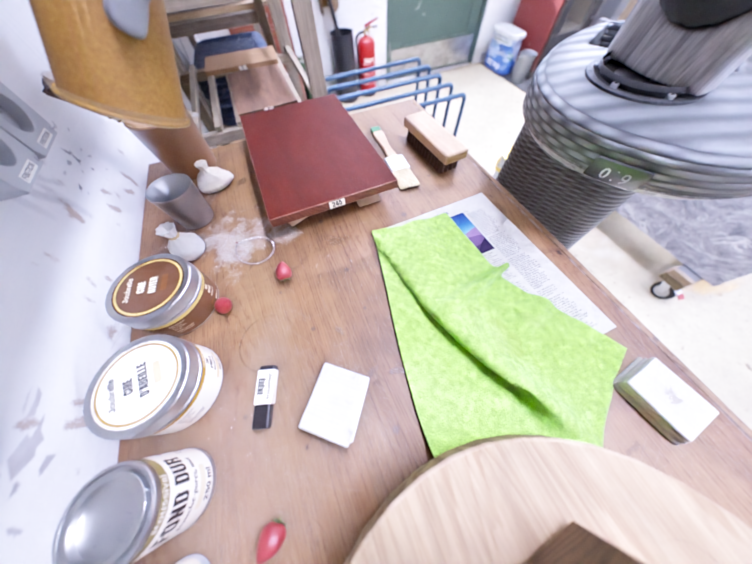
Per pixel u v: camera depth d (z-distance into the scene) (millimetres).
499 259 366
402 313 326
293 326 329
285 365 304
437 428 258
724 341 1117
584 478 185
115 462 278
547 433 251
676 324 1164
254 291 358
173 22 864
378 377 293
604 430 258
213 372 282
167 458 219
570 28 2175
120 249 395
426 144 465
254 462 256
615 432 257
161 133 407
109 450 276
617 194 456
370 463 251
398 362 300
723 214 987
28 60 358
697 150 242
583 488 183
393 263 357
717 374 1051
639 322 314
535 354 292
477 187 449
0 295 235
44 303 267
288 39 928
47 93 329
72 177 358
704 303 1210
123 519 180
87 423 224
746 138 242
